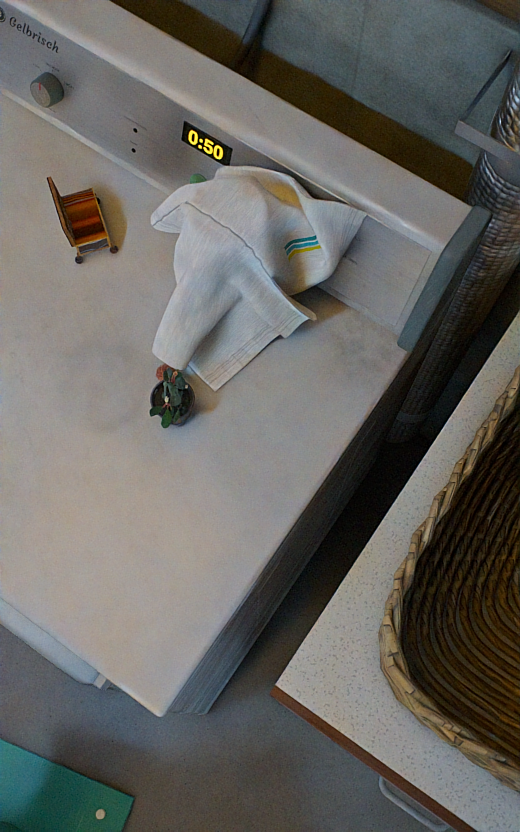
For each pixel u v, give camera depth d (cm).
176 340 101.1
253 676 183.7
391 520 105.5
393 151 122.5
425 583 102.2
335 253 101.5
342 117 123.1
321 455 104.6
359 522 194.6
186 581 99.6
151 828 174.1
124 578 99.7
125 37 106.5
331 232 100.2
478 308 123.4
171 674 96.2
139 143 113.0
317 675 99.6
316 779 177.1
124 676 96.1
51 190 107.2
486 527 104.4
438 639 100.0
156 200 116.3
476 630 101.2
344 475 130.0
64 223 105.6
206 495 102.9
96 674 109.8
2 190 116.7
